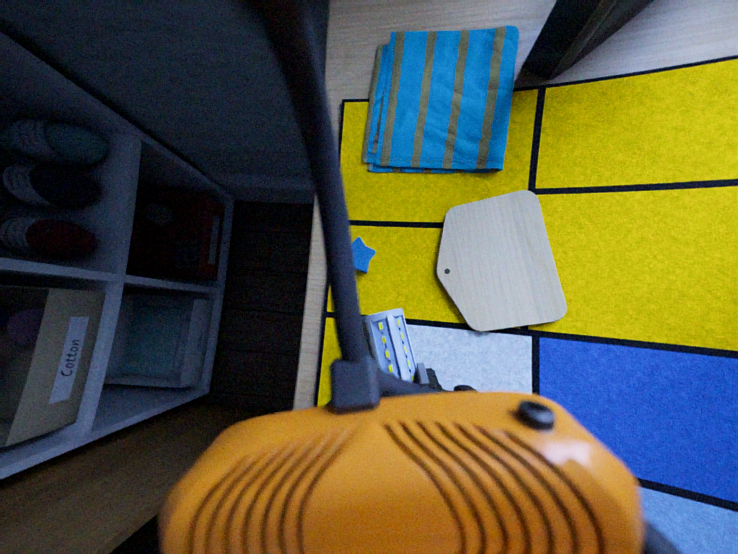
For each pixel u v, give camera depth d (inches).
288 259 42.14
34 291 27.66
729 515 8.58
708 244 9.16
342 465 2.31
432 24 11.13
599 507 2.05
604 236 9.50
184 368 36.21
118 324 39.59
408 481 2.19
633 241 9.39
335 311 2.83
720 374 8.83
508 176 10.08
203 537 2.36
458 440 2.28
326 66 11.60
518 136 10.16
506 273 9.57
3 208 27.84
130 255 40.35
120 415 30.12
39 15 20.51
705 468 8.70
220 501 2.46
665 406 8.90
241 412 39.14
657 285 9.20
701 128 9.49
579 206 9.68
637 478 8.84
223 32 19.00
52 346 23.97
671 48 9.96
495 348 9.59
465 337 9.75
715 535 8.58
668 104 9.66
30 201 26.23
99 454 28.75
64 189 25.28
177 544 2.39
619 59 10.12
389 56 11.05
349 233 2.80
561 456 2.12
